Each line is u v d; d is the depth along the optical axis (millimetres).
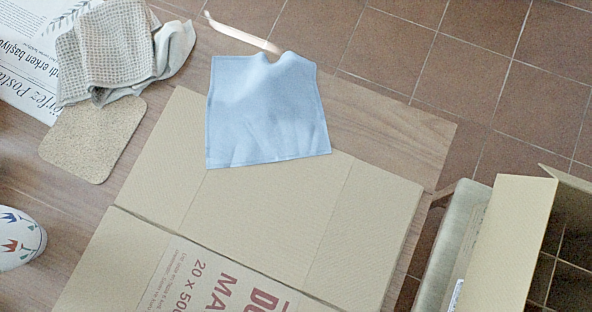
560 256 889
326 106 731
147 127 728
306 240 661
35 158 718
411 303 1351
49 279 665
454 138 1491
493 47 1581
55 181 706
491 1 1632
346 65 1574
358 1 1645
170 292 644
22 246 592
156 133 715
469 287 673
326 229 666
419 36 1600
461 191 990
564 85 1534
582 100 1518
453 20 1614
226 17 1639
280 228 667
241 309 635
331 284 642
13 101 746
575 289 803
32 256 635
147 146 708
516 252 643
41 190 703
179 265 654
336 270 648
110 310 639
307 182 687
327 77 745
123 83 738
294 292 640
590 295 758
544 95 1526
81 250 676
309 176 690
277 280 653
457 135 1494
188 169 696
